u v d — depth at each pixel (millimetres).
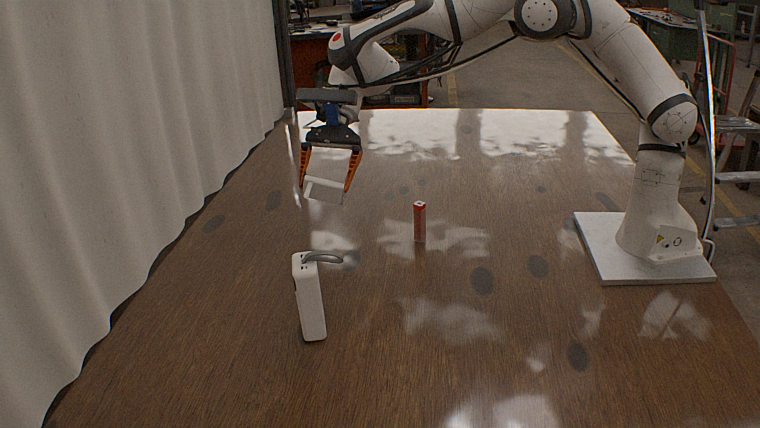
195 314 964
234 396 773
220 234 1242
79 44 802
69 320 813
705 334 797
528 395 740
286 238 1208
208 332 915
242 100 1675
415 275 1047
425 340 873
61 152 806
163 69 1153
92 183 892
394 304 968
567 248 1096
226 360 848
